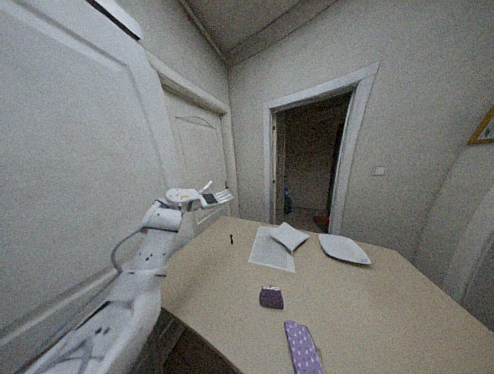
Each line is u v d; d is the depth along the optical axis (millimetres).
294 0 1085
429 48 962
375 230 1298
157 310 332
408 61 993
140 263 323
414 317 566
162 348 981
